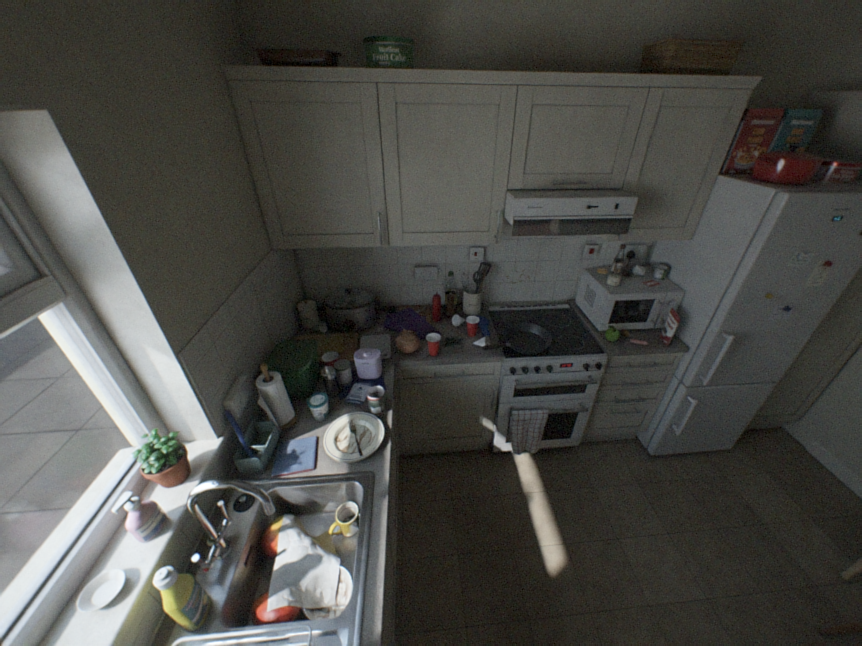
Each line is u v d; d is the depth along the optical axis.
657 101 1.560
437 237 1.805
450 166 1.633
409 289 2.283
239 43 1.508
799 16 1.691
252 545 1.126
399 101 1.470
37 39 0.681
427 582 1.769
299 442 1.400
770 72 1.809
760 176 1.619
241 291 1.429
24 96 0.654
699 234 1.896
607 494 2.175
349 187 1.642
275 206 1.650
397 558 1.859
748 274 1.639
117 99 0.863
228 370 1.308
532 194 1.647
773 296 1.698
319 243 1.764
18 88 0.644
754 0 1.641
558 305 2.370
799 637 1.605
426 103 1.489
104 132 0.823
